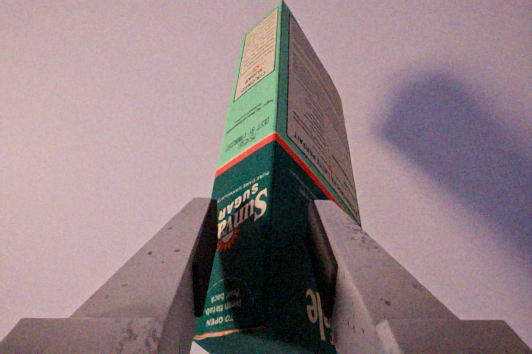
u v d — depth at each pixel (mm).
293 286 91
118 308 51
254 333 78
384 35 307
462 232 316
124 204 297
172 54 296
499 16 312
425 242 314
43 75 290
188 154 299
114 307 51
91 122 293
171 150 298
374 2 305
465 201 315
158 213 299
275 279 85
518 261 320
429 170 312
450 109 312
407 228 313
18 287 294
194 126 299
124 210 297
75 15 290
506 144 316
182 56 296
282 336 80
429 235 314
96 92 293
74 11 290
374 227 311
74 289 296
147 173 297
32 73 289
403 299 56
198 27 297
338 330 70
